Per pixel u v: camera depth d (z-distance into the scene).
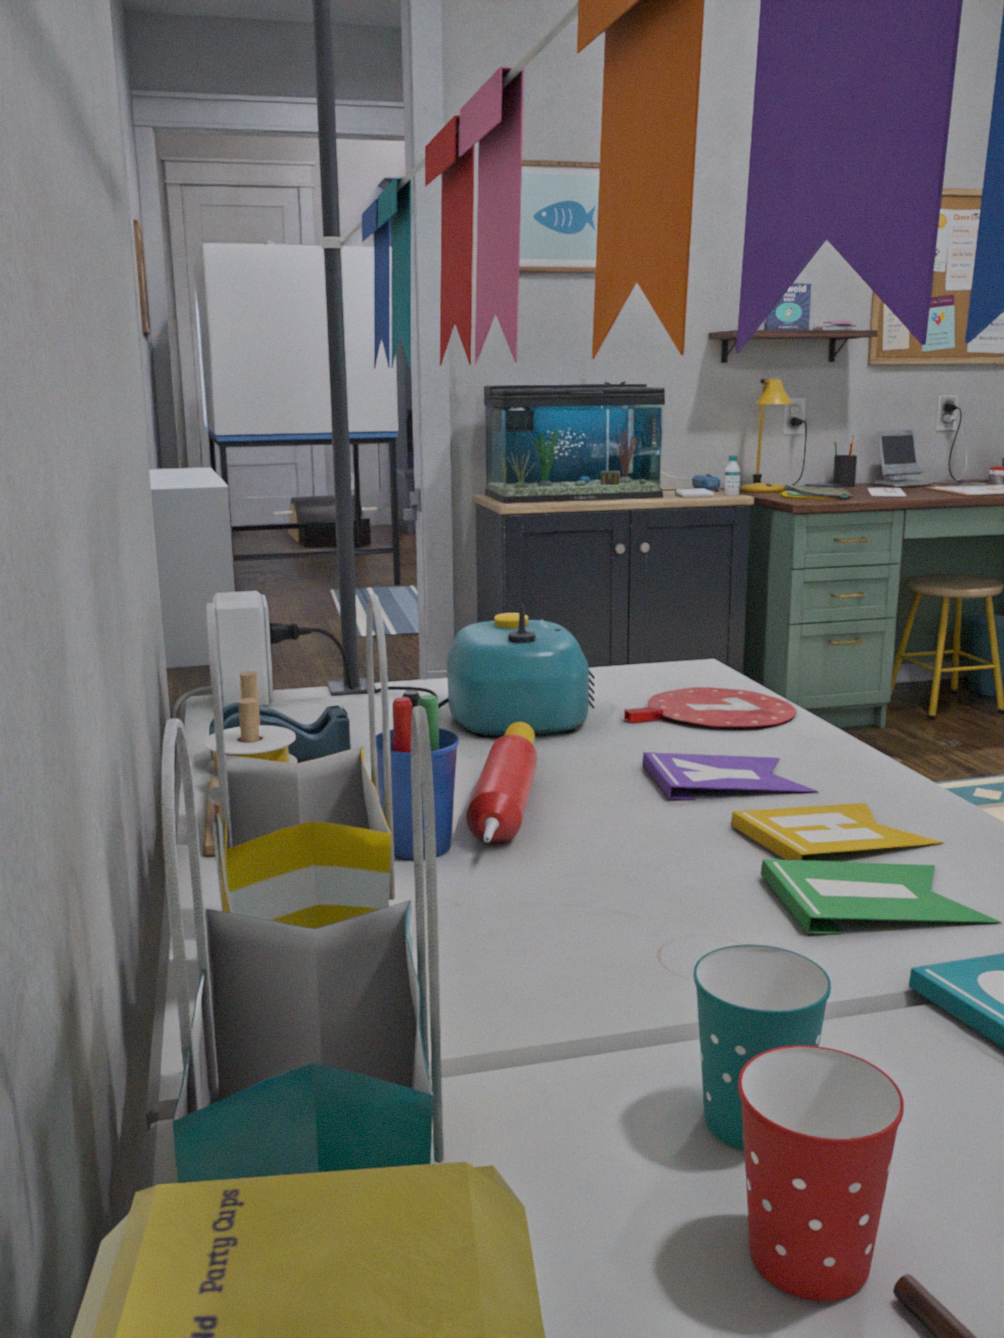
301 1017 0.461
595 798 1.138
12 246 0.542
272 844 0.533
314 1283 0.204
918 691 4.256
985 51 3.889
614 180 0.485
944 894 0.922
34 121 0.649
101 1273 0.218
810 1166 0.497
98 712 0.755
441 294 0.850
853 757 1.250
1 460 0.475
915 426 4.160
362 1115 0.352
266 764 0.640
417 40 3.445
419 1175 0.231
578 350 3.803
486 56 3.520
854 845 0.993
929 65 0.273
